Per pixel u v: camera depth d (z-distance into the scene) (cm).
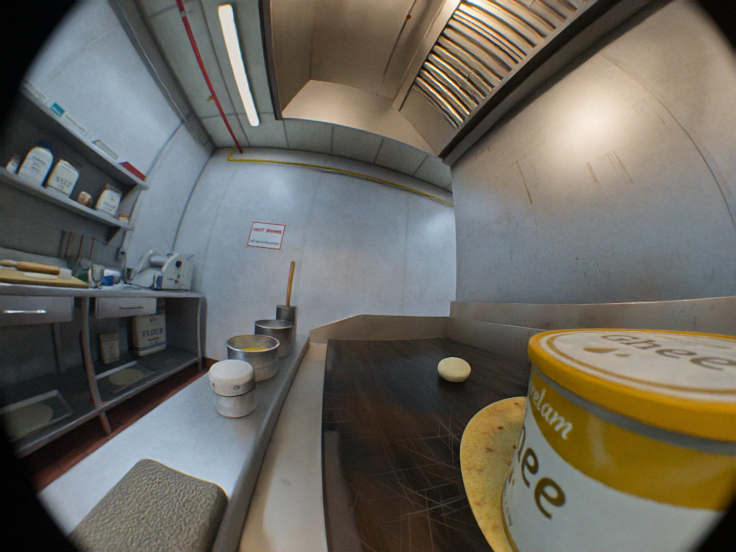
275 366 23.2
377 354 44.9
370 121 72.5
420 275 199.7
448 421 16.9
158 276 53.8
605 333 6.7
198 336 95.6
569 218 29.8
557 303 33.0
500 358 40.1
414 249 200.8
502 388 23.6
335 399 21.0
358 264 175.0
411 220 204.3
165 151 48.6
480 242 67.0
